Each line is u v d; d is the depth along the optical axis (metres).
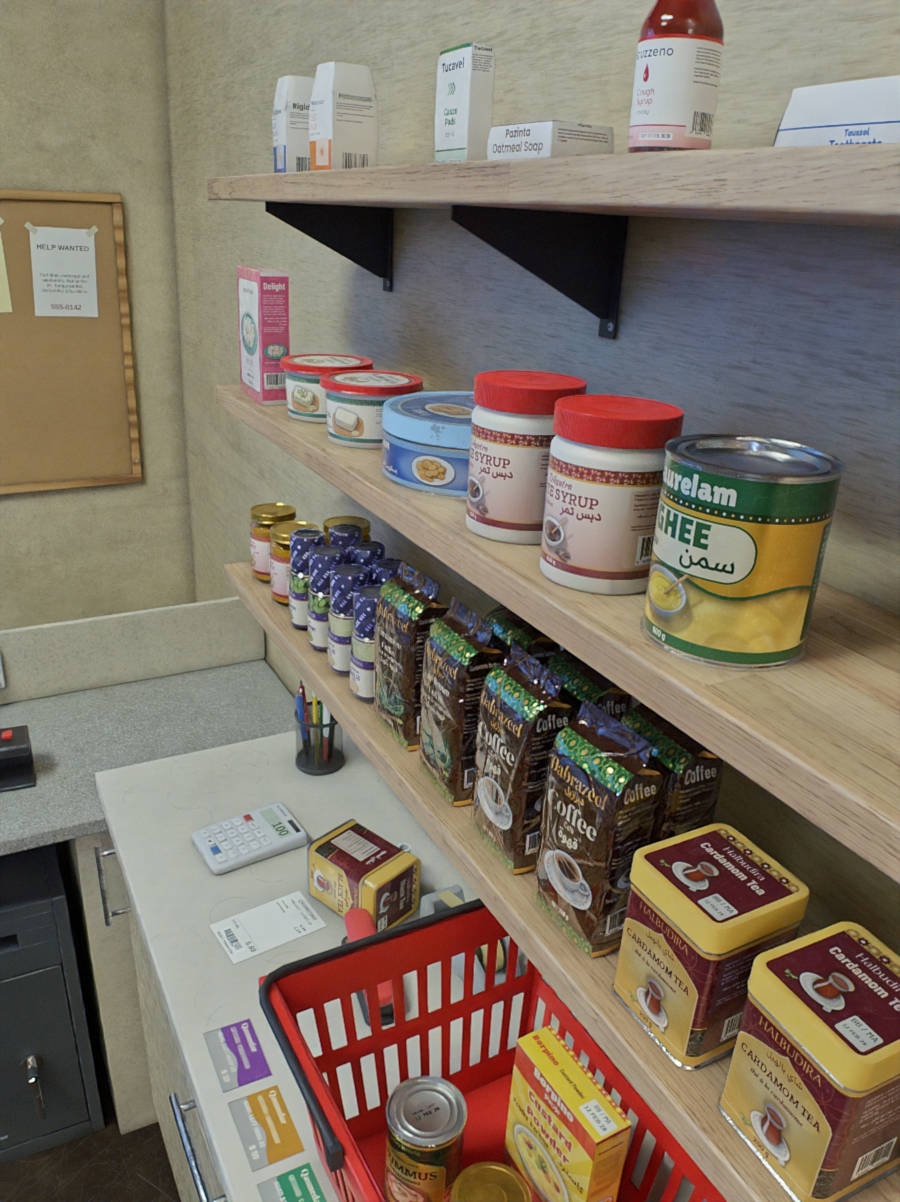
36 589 2.518
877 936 0.697
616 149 0.829
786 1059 0.521
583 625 0.603
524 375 0.747
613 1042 0.643
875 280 0.619
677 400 0.809
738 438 0.592
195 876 1.274
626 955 0.651
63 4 2.050
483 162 0.626
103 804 1.427
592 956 0.702
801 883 0.606
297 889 1.260
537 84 0.917
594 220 0.822
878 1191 0.534
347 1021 0.867
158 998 1.388
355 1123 0.903
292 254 1.604
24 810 1.551
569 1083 0.790
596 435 0.606
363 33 1.240
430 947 0.894
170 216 2.329
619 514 0.622
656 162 0.480
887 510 0.638
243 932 1.178
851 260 0.633
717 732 0.504
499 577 0.690
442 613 0.925
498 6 0.955
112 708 1.882
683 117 0.574
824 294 0.657
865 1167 0.525
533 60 0.916
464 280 1.101
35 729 1.791
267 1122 0.928
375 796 1.472
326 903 1.219
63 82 2.109
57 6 2.046
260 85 1.628
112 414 2.432
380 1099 0.912
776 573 0.522
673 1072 0.610
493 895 0.777
